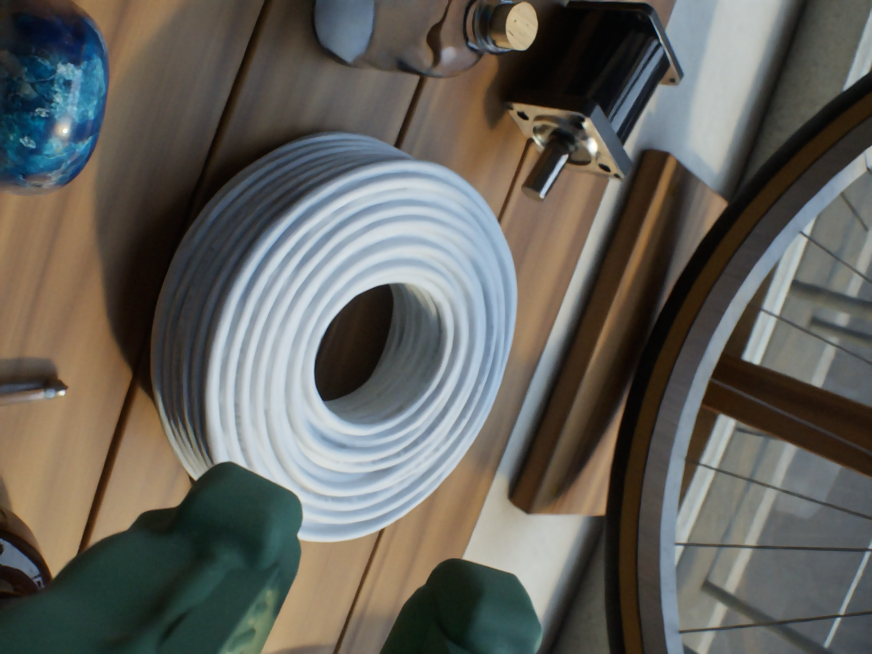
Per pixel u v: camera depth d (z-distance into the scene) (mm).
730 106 553
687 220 519
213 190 292
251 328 259
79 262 264
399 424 333
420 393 338
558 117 363
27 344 260
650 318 525
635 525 493
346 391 374
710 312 489
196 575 85
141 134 265
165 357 268
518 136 402
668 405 496
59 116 164
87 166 255
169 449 314
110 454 297
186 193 284
